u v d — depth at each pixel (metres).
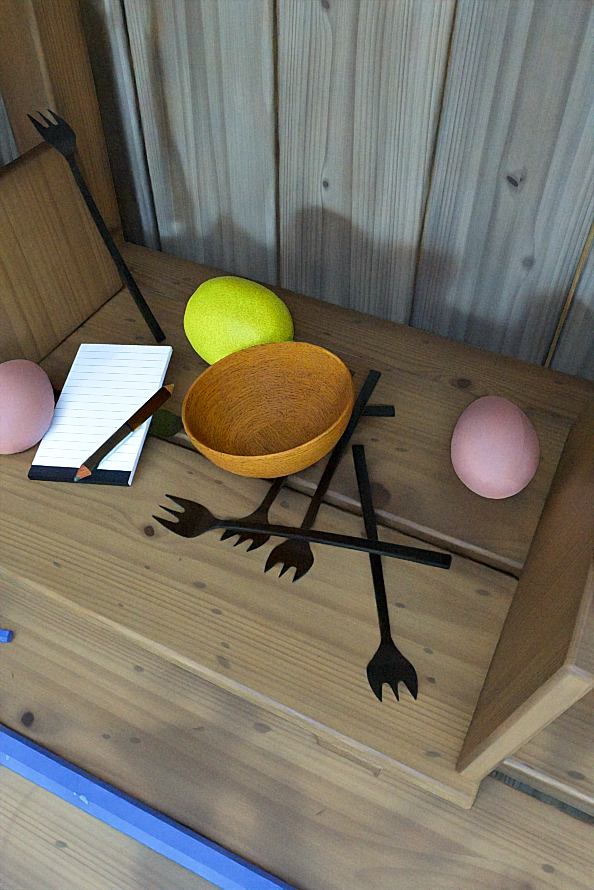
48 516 0.504
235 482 0.524
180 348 0.624
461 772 0.383
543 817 0.399
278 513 0.506
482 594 0.463
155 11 0.625
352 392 0.486
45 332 0.606
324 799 0.405
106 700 0.443
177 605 0.457
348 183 0.653
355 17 0.555
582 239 0.588
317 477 0.528
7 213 0.543
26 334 0.588
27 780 0.412
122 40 0.659
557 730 0.431
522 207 0.593
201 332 0.559
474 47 0.529
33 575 0.472
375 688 0.411
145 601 0.459
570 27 0.494
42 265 0.585
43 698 0.444
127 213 0.800
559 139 0.545
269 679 0.425
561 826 0.396
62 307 0.616
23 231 0.560
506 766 0.422
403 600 0.460
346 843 0.390
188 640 0.441
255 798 0.405
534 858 0.385
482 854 0.387
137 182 0.764
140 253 0.767
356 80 0.587
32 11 0.575
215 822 0.397
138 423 0.528
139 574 0.473
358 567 0.476
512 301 0.655
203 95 0.658
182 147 0.707
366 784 0.410
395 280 0.700
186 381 0.596
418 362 0.651
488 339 0.695
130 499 0.514
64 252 0.603
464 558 0.482
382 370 0.605
